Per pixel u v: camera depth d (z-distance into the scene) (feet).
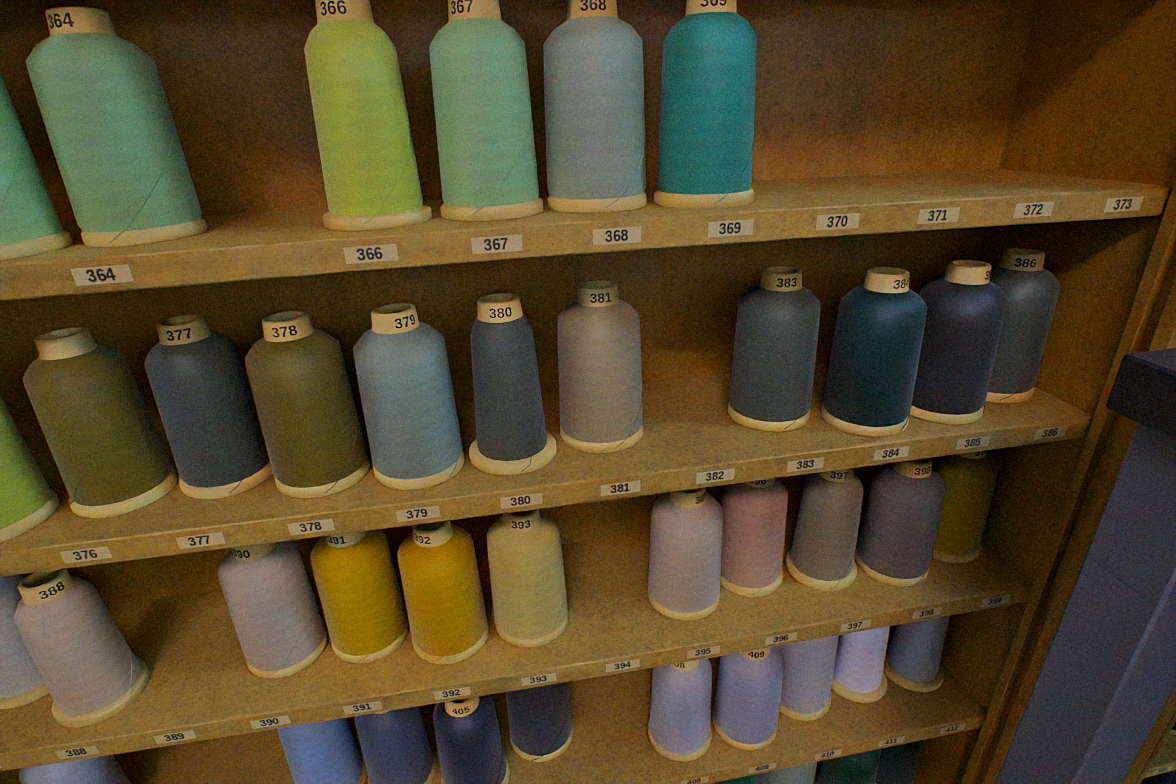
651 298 1.701
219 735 1.461
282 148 1.396
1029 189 1.299
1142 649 0.975
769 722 1.867
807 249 1.718
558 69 1.104
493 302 1.326
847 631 1.683
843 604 1.709
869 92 1.565
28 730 1.430
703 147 1.146
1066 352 1.572
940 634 1.994
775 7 1.446
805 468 1.418
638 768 1.864
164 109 1.076
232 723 1.452
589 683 2.154
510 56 1.065
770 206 1.185
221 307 1.518
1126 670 1.000
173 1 1.249
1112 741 1.082
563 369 1.398
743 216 1.146
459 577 1.492
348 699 1.486
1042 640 1.707
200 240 1.092
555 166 1.183
